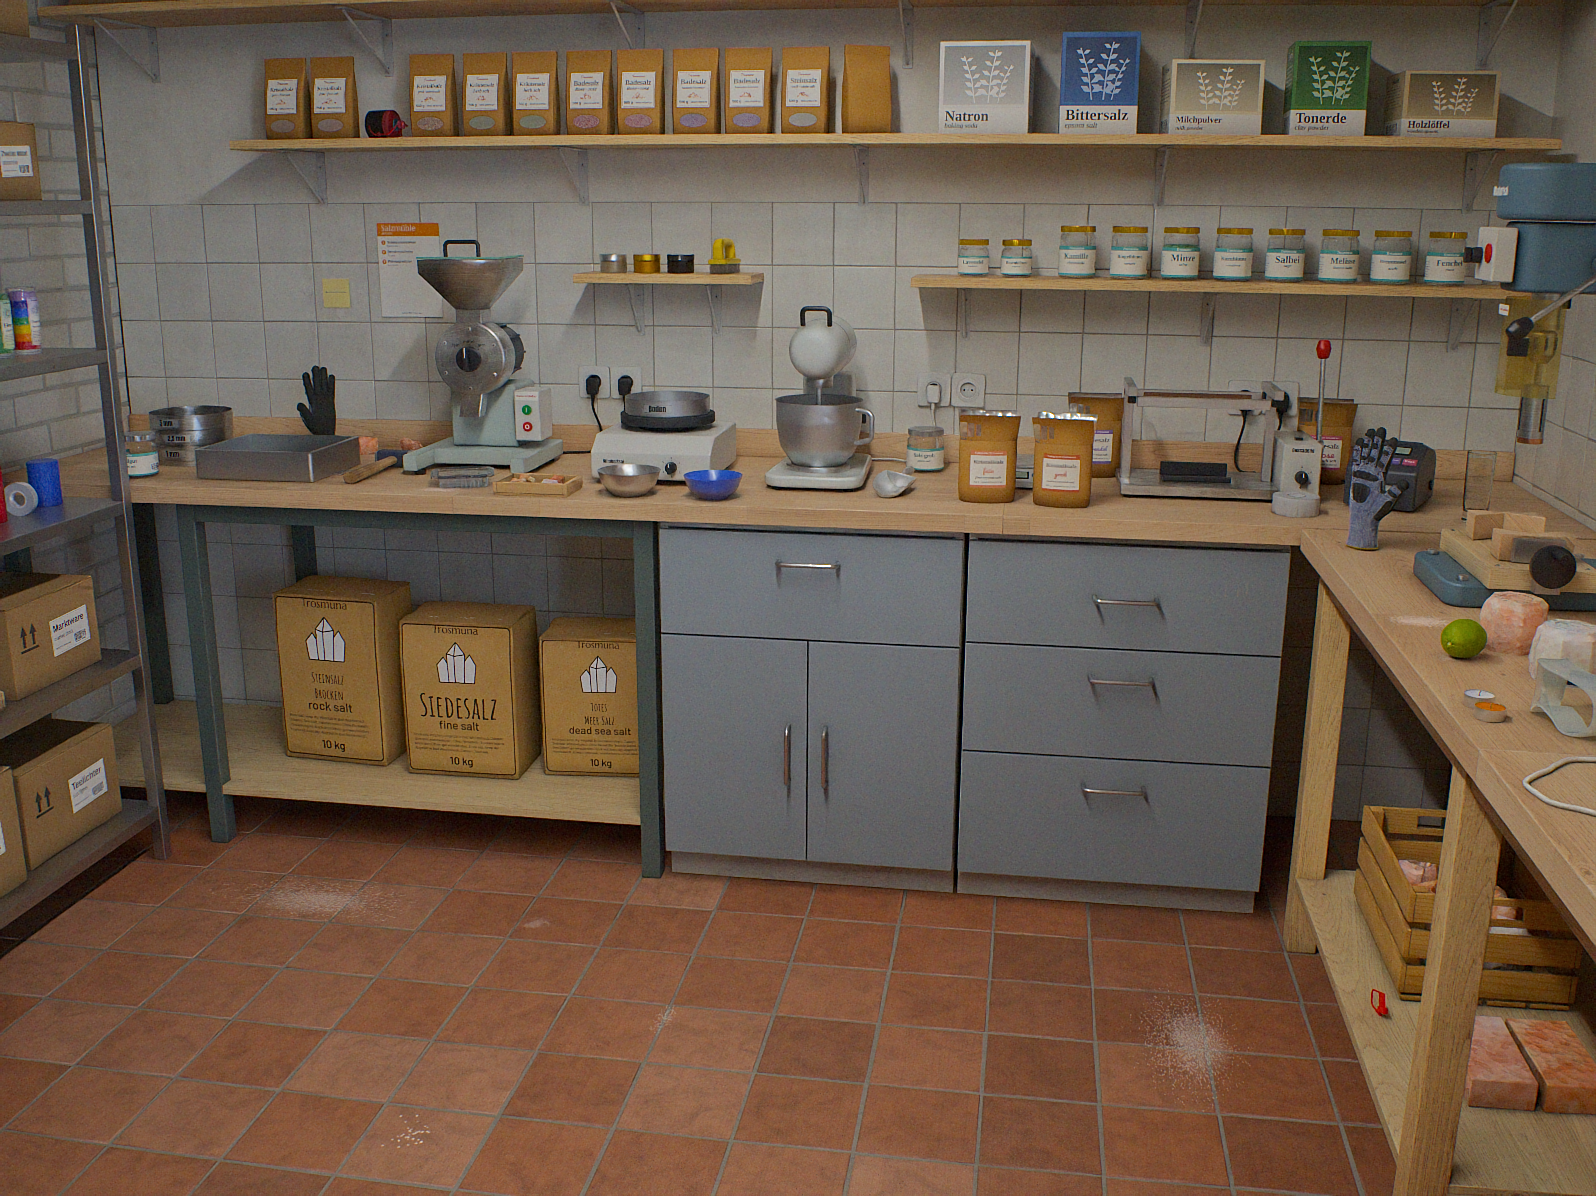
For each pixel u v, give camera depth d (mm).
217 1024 2809
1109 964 3058
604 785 3599
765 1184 2361
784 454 3751
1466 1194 2080
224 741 3580
